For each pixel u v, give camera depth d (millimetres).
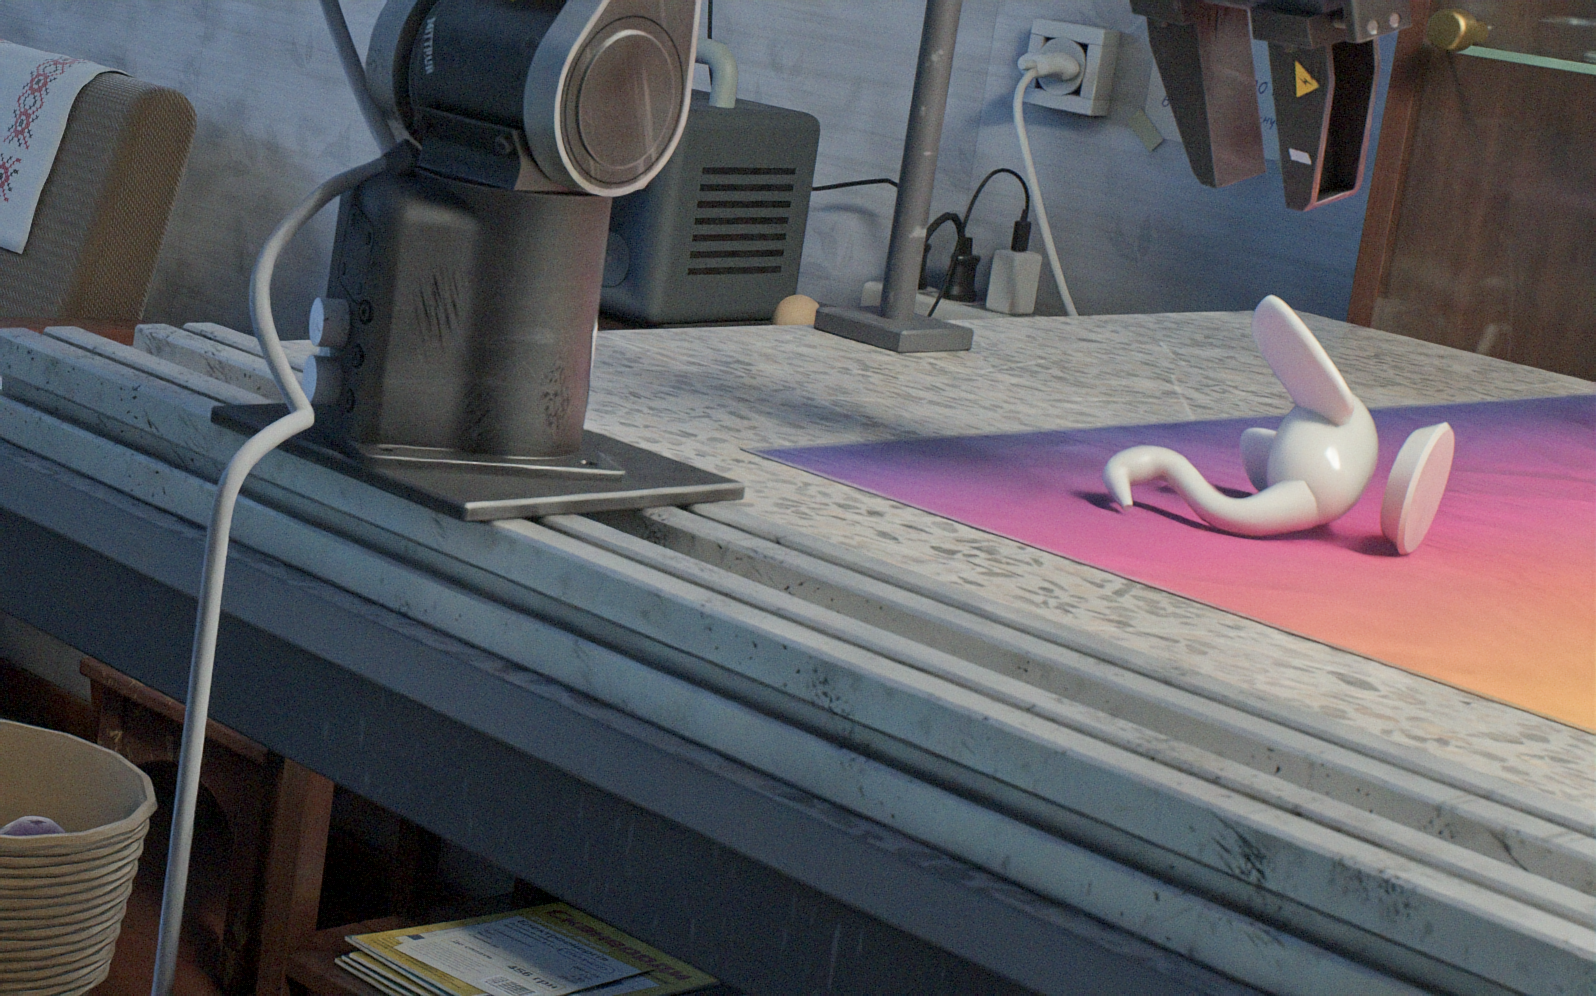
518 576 957
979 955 806
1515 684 1078
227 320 3532
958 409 1475
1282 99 1228
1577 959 691
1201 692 872
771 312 2672
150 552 1086
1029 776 807
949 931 813
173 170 3449
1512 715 1040
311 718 1033
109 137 3420
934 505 1255
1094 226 2644
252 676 1057
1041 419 1474
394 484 987
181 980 3070
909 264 1635
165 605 1096
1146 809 779
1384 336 1875
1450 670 1087
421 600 992
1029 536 1219
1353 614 1153
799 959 867
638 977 2887
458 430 1015
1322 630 1123
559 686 944
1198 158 1291
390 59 1036
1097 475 1354
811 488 1264
